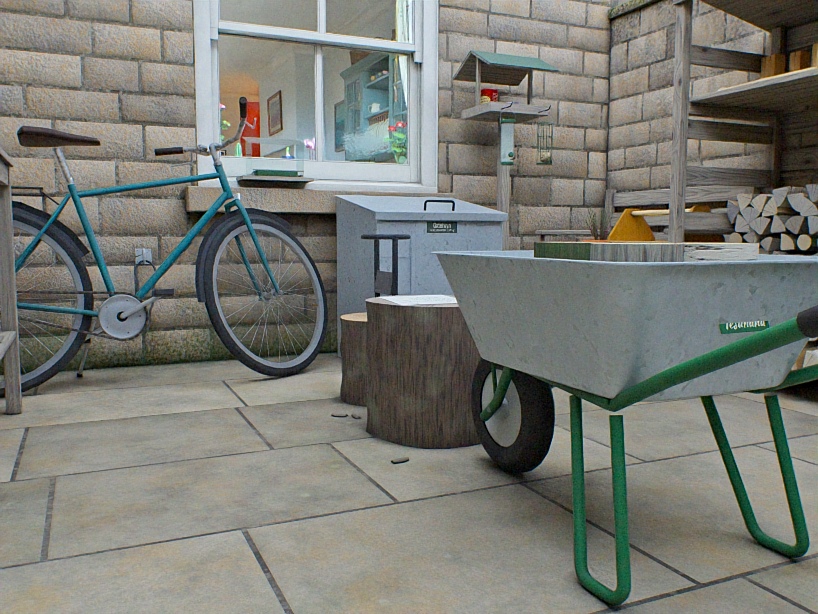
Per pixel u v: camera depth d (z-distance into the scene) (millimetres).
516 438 1735
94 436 2137
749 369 1217
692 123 2981
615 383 1155
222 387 2823
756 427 2244
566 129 4135
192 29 3261
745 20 3149
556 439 2110
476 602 1174
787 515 1542
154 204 3255
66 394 2699
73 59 3071
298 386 2847
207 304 2784
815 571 1282
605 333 1121
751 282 1129
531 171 4060
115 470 1829
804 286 1185
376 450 2000
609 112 4240
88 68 3099
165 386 2842
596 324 1130
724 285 1107
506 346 1425
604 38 4185
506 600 1181
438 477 1778
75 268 2754
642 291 1057
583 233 4104
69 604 1165
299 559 1329
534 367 1355
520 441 1715
